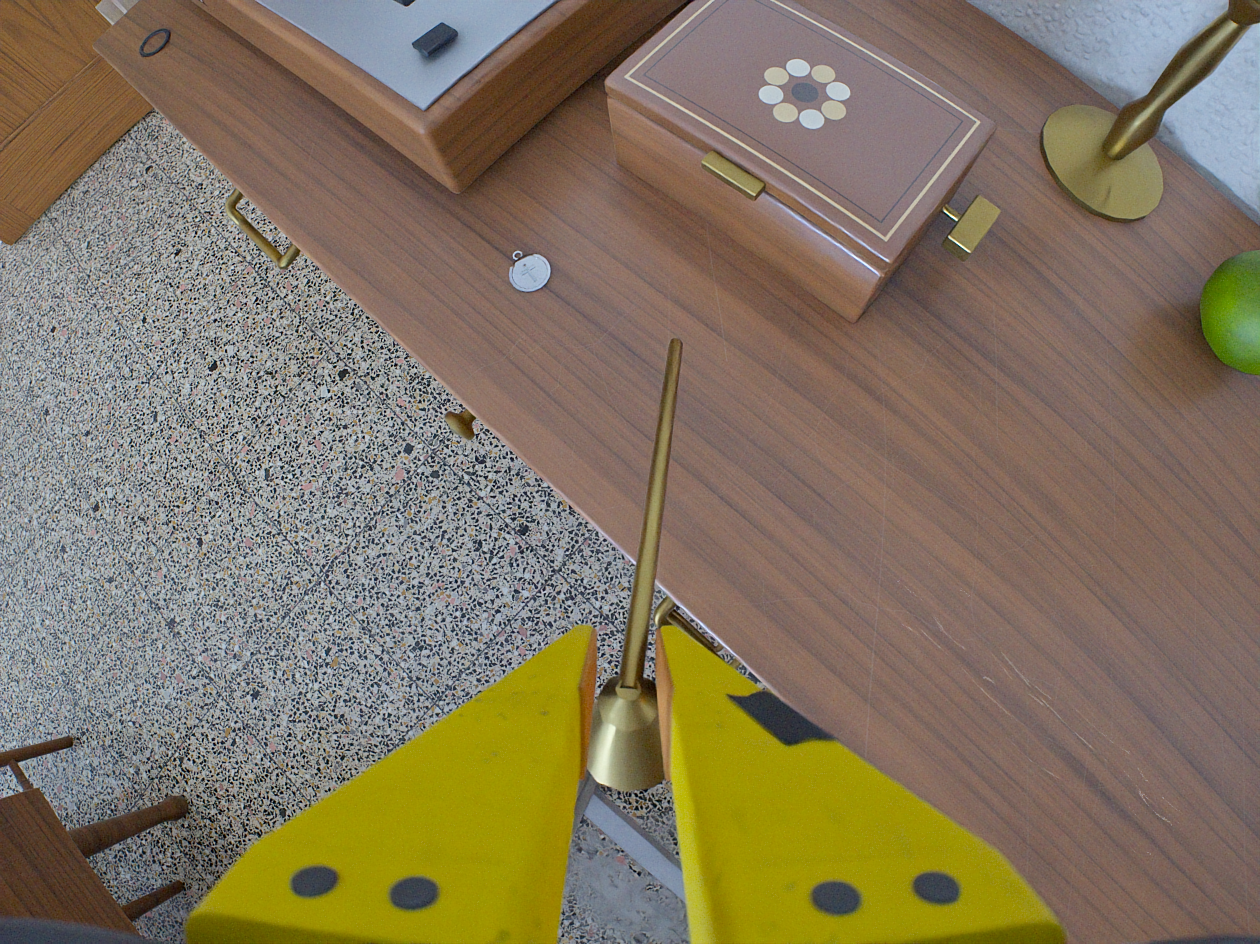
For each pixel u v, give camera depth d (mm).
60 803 1200
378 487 1249
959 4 382
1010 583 321
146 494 1295
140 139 1480
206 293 1363
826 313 352
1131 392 330
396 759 81
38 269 1444
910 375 343
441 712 1170
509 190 381
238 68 424
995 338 342
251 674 1211
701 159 313
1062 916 288
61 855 765
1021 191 355
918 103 291
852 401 343
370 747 1169
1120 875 288
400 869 56
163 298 1375
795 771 79
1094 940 284
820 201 286
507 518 1218
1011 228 352
